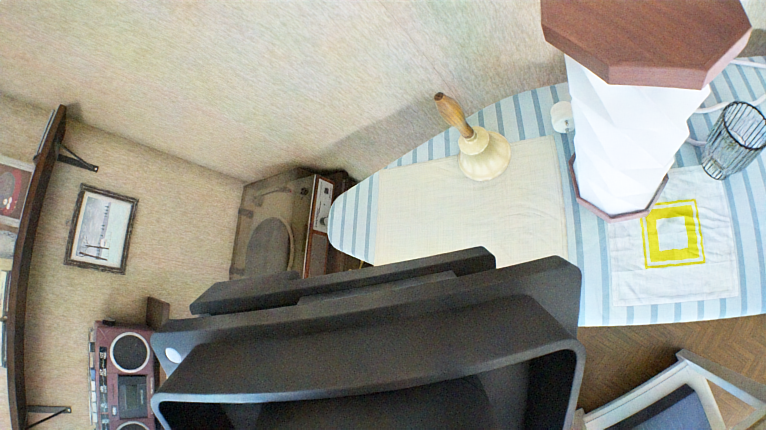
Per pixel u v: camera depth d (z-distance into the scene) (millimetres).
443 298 59
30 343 479
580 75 161
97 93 532
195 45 446
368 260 515
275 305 81
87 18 321
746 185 198
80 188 639
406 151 857
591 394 851
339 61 511
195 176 976
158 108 632
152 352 661
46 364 504
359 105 650
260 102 639
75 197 636
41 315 521
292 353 54
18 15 246
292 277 87
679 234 249
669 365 705
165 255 867
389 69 528
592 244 315
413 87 576
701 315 216
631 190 235
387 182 524
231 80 556
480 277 63
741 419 461
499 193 402
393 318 60
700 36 77
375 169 995
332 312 61
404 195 498
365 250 522
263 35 441
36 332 500
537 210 365
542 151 374
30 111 504
